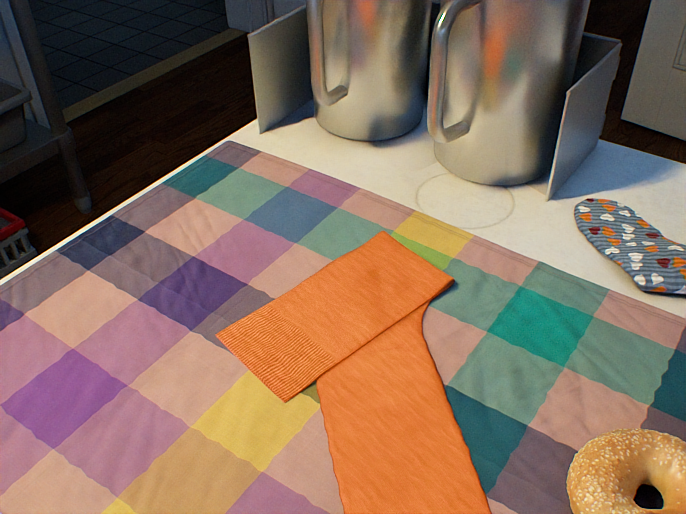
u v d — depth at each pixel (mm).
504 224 577
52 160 2081
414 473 392
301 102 744
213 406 436
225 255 551
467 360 460
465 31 541
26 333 489
